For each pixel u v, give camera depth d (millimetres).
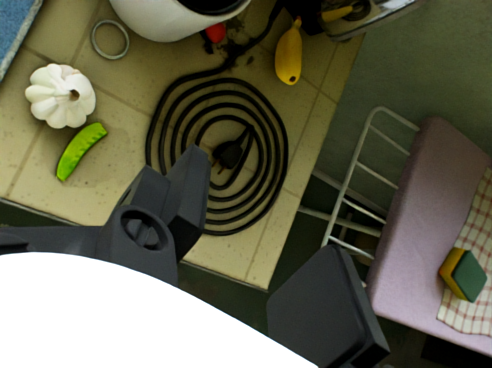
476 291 851
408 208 772
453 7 613
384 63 810
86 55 450
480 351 946
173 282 69
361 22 522
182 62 507
